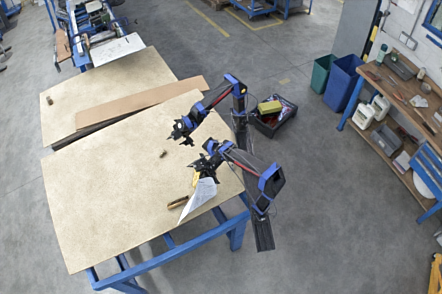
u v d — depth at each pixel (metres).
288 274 1.983
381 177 2.488
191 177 1.558
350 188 2.435
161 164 1.612
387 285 1.813
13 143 2.810
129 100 2.210
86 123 2.068
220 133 1.747
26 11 5.595
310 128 2.886
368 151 2.688
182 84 2.312
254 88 3.267
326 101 3.073
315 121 2.946
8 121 3.047
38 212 2.277
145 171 1.583
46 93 2.339
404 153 2.321
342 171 2.552
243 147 1.642
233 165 1.603
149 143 1.706
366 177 2.498
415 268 1.862
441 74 1.933
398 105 1.945
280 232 2.210
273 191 1.026
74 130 2.042
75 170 1.583
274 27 4.158
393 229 2.137
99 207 1.436
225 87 1.338
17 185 2.450
